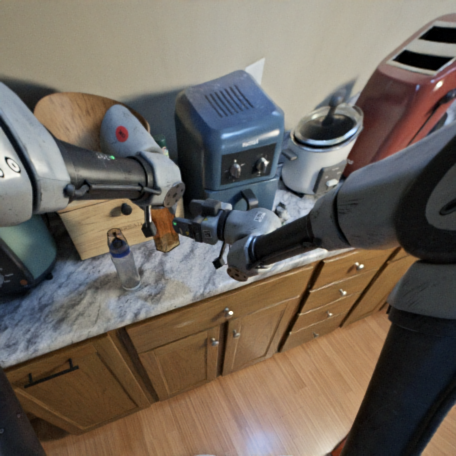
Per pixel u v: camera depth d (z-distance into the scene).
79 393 1.017
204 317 0.928
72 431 1.267
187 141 0.776
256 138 0.712
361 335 1.796
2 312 0.776
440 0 1.184
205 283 0.822
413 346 0.257
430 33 1.034
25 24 0.783
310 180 0.995
